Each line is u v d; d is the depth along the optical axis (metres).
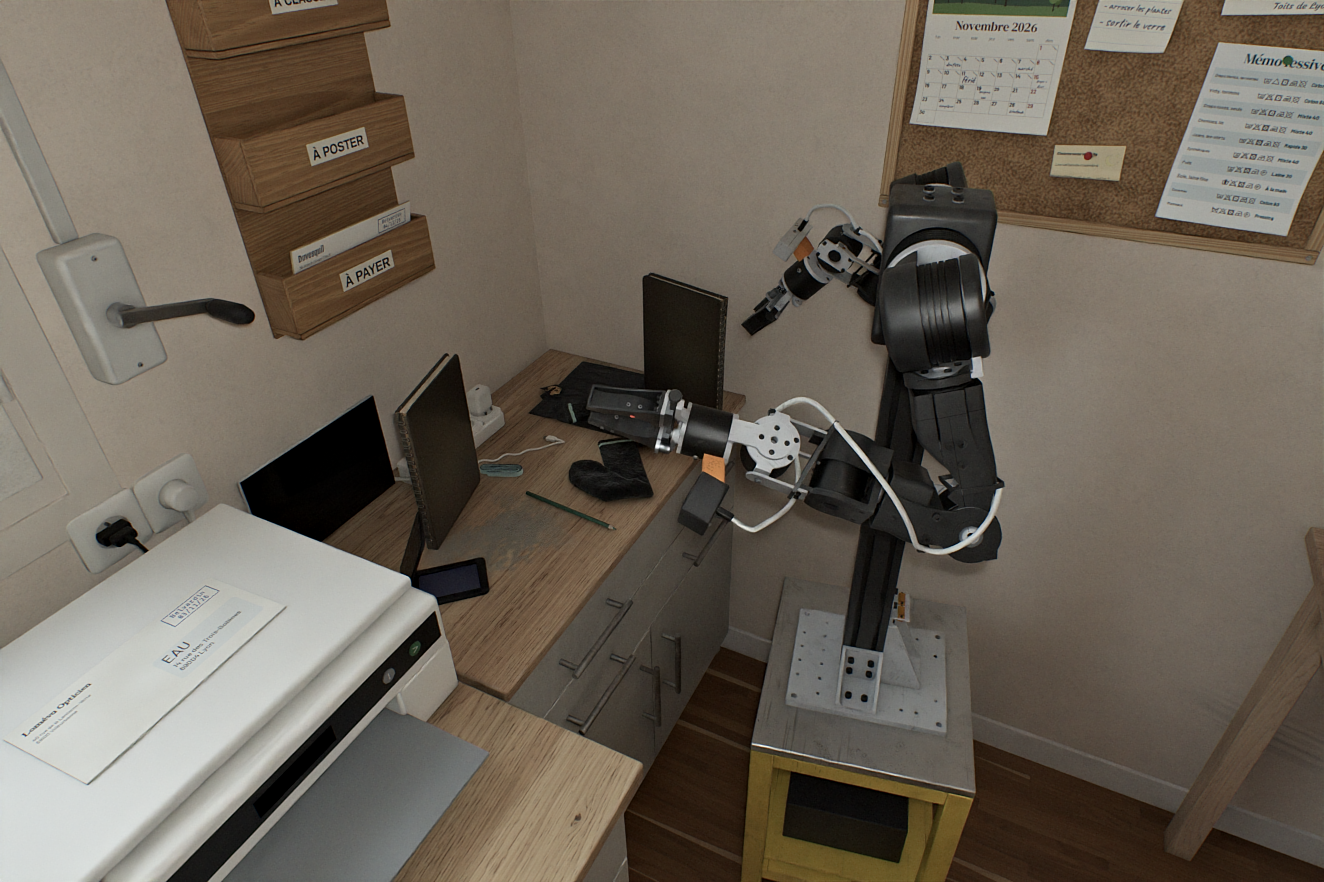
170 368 0.980
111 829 0.645
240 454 1.100
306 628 0.818
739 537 1.759
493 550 1.189
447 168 1.323
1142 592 1.393
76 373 0.885
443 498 1.191
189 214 0.955
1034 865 1.518
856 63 1.165
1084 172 1.097
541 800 0.841
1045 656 1.555
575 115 1.411
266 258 1.053
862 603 1.206
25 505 0.871
